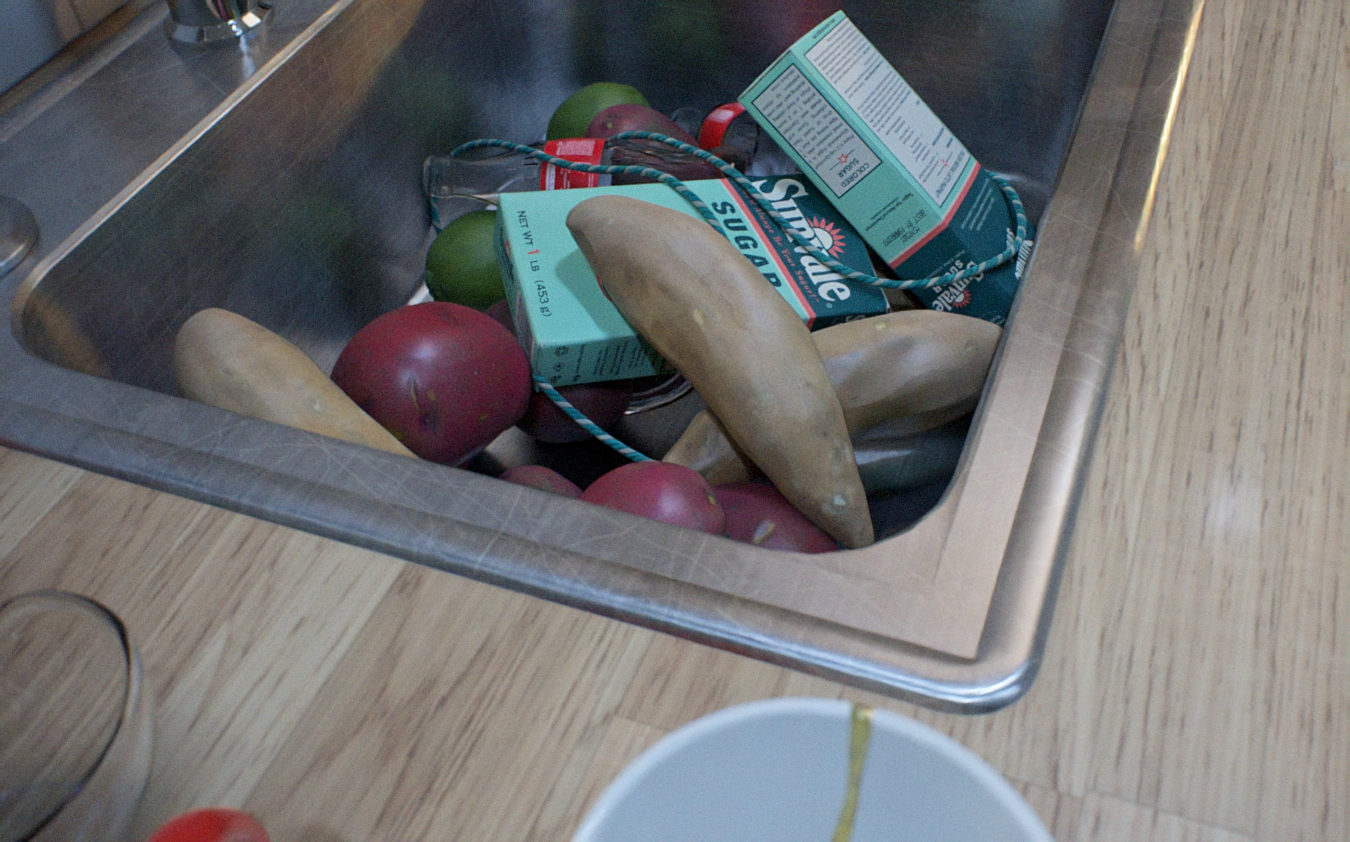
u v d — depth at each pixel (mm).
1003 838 242
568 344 585
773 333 544
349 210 704
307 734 369
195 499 435
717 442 588
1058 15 742
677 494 505
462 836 344
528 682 377
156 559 418
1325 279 479
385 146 725
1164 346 459
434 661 384
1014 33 760
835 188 647
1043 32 752
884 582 391
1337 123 548
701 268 556
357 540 416
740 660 378
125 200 563
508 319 652
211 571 413
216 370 526
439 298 720
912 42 787
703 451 588
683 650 381
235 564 415
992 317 651
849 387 586
